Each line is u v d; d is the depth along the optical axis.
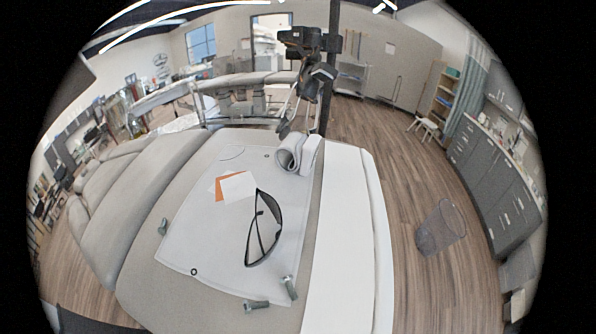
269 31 4.112
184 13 2.503
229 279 0.233
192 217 0.299
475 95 0.704
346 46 2.060
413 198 1.134
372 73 2.401
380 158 1.443
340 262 0.250
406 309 0.646
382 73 2.308
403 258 0.833
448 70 1.043
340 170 0.383
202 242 0.268
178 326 0.180
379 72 2.317
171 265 0.238
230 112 1.744
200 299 0.211
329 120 1.919
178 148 0.476
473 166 1.047
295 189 0.343
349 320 0.194
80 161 2.239
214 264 0.246
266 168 0.383
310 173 0.374
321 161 0.405
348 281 0.231
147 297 0.197
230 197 0.328
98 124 2.651
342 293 0.220
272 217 0.302
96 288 0.561
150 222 0.293
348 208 0.316
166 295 0.206
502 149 0.459
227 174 0.373
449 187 1.274
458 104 1.025
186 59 5.222
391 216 1.022
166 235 0.272
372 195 0.337
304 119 1.904
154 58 3.807
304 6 1.393
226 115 1.817
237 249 0.264
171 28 3.124
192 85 1.436
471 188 1.117
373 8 2.088
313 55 0.284
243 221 0.296
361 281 0.230
